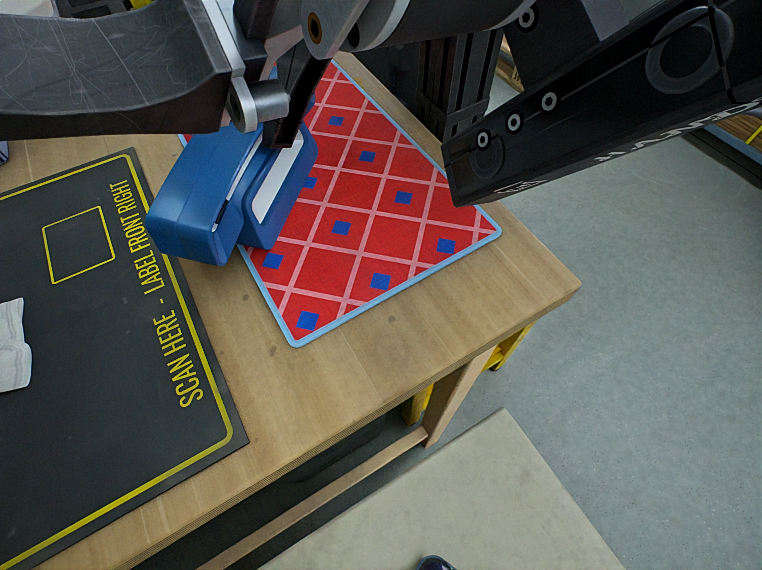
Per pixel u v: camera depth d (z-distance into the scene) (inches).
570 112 4.80
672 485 37.39
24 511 9.47
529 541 10.69
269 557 35.10
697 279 48.83
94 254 13.33
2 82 3.59
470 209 14.01
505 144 5.73
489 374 43.20
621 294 47.95
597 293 48.09
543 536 10.74
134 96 4.35
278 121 11.59
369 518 11.03
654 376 42.74
